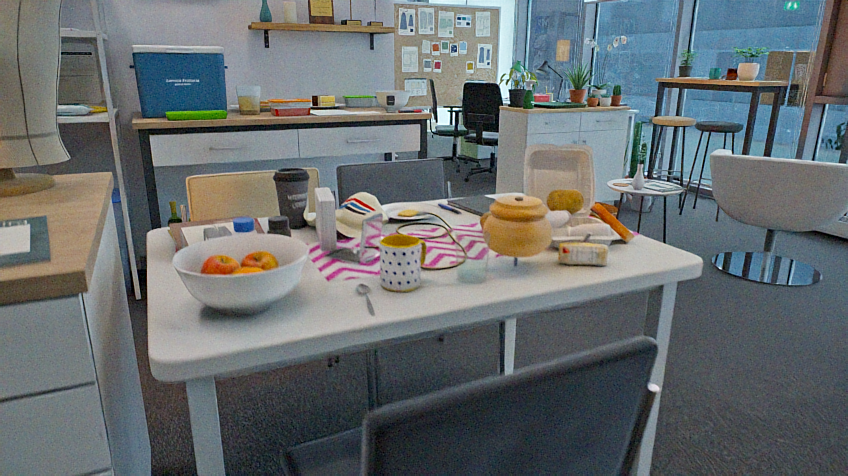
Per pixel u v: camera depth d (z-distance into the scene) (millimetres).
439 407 650
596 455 833
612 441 840
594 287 1210
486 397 679
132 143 3170
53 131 1261
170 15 3081
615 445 851
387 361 2361
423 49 7133
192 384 947
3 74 1127
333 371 2281
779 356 2432
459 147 7479
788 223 3125
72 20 2906
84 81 2997
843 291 3135
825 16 4207
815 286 3202
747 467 1762
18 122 1188
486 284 1189
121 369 1198
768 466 1768
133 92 3105
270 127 2881
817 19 4188
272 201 1984
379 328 1014
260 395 2114
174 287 1158
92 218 1049
